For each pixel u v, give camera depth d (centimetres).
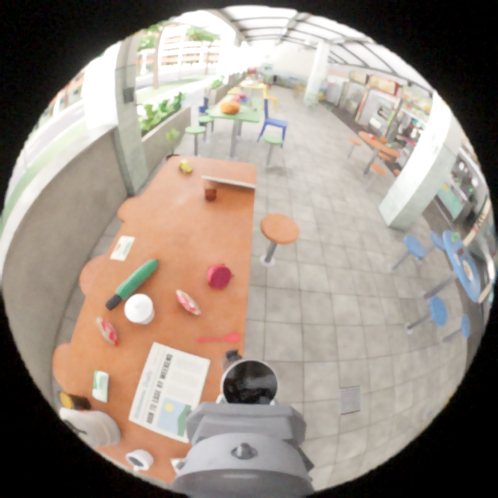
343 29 200.5
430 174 163.0
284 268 175.3
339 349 135.9
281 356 129.2
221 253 83.5
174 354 56.3
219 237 88.6
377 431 91.4
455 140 107.0
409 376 121.0
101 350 51.9
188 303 61.0
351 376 123.0
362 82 625.5
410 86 318.4
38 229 83.6
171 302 67.5
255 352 129.0
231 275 74.5
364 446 83.6
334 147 401.3
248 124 403.6
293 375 121.6
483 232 205.3
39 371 63.5
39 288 87.4
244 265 81.5
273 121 311.5
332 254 194.0
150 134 209.6
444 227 299.6
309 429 97.9
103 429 28.4
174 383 50.8
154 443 37.5
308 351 133.2
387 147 273.6
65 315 115.3
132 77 120.2
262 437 9.4
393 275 189.9
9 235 50.4
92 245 154.8
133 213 90.6
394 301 169.0
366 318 154.6
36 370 59.1
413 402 103.2
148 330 60.0
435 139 134.1
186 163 113.9
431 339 144.4
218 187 111.1
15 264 59.7
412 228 257.9
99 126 133.7
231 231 91.7
